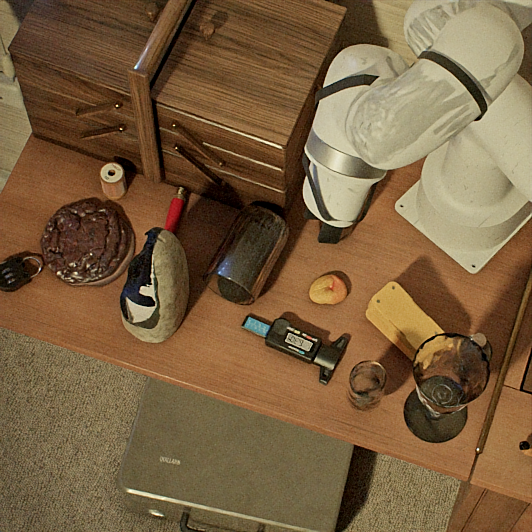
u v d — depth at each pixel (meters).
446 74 1.163
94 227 1.614
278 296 1.616
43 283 1.596
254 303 1.609
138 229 1.635
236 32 1.530
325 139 1.234
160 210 1.648
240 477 2.169
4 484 2.256
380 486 2.311
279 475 2.176
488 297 1.640
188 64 1.508
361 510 2.292
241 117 1.487
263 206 1.626
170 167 1.618
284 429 2.207
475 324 1.624
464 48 1.163
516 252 1.668
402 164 1.200
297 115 1.494
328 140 1.232
